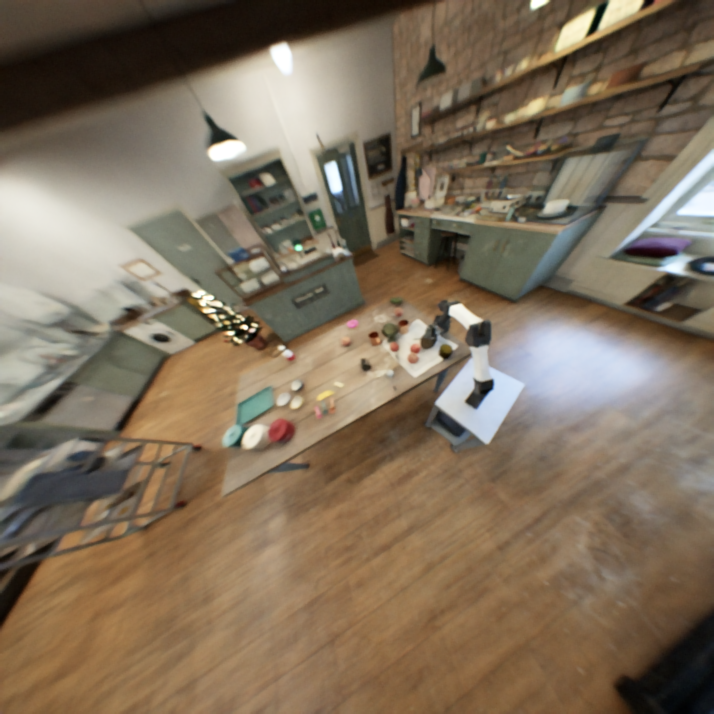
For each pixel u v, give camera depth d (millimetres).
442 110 2125
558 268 1954
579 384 1394
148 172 2348
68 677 1089
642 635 740
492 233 1929
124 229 2581
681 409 1151
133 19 1247
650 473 1013
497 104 1838
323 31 1633
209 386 2626
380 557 1074
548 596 851
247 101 2303
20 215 2170
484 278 2276
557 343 1658
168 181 2466
